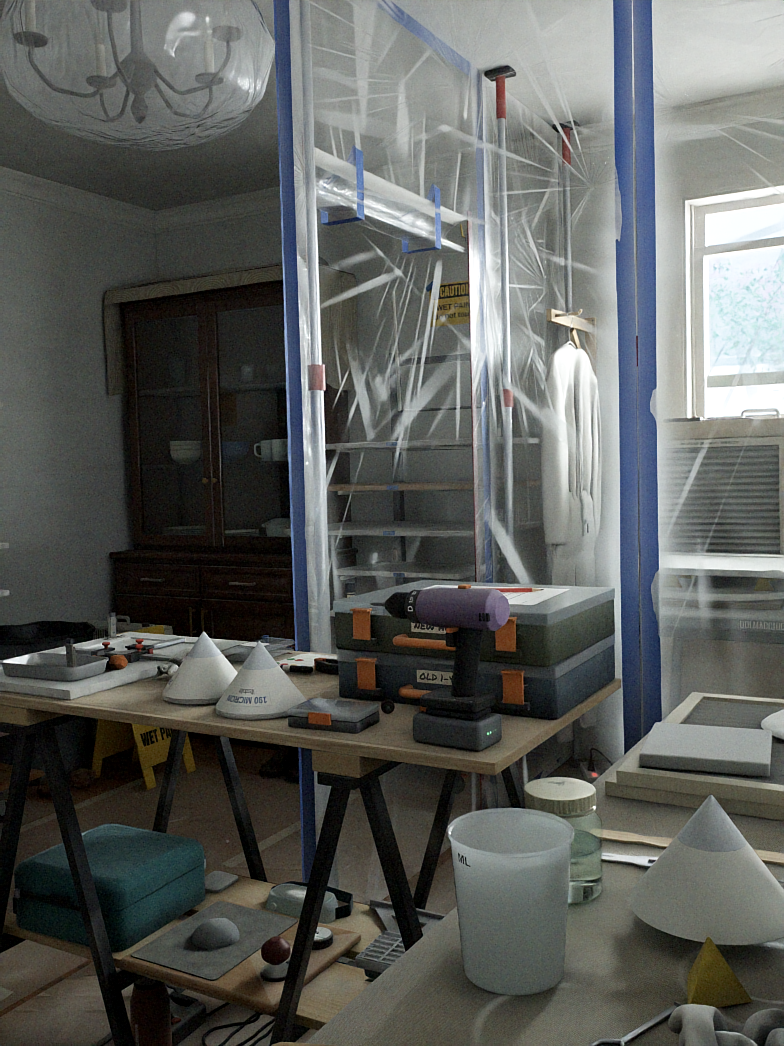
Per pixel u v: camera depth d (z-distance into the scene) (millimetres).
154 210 4960
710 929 907
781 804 1249
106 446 4798
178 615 4530
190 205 4860
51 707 1860
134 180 4437
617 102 1932
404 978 899
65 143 3913
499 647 1649
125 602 4683
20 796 2008
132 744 4146
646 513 1953
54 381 4522
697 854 946
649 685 1971
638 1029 801
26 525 4390
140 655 2163
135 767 4138
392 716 1688
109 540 4817
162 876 2068
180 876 2121
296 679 2002
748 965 905
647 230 1918
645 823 1262
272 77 3307
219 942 1934
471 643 1482
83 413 4672
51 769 1937
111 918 1962
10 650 3854
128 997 2330
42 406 4464
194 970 1849
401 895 1557
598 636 1827
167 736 3981
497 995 866
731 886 924
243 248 4810
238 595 4344
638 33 1904
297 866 3062
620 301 1953
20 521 4362
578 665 1733
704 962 841
